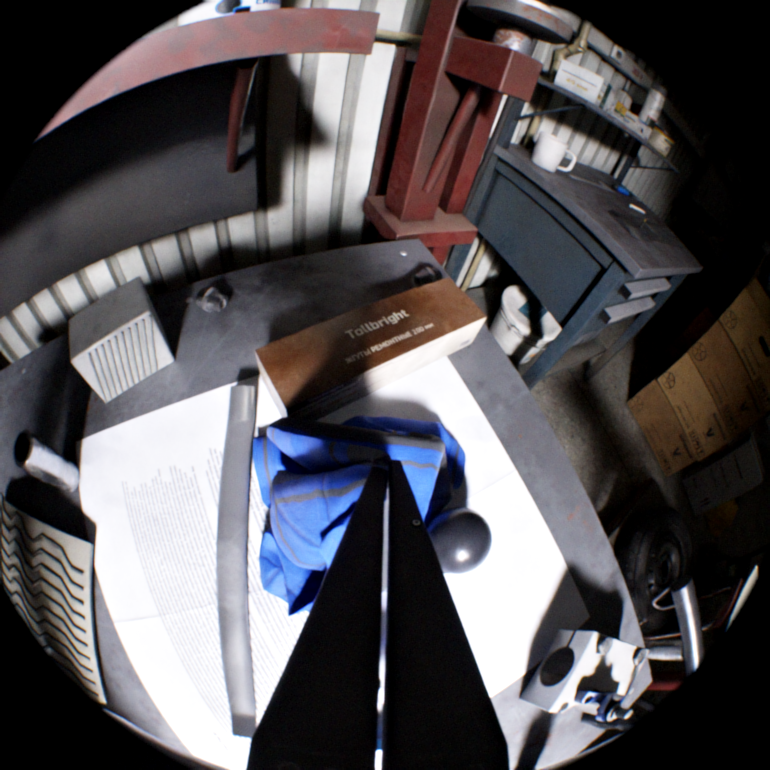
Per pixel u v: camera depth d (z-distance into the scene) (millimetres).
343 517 150
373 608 71
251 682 165
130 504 221
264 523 240
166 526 221
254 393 276
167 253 675
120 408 261
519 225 794
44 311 547
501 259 1282
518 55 172
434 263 424
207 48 70
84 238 261
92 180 210
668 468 1231
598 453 1261
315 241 872
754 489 1330
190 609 191
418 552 91
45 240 218
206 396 284
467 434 306
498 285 1371
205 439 264
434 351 319
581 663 160
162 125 212
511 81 203
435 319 309
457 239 497
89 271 569
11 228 161
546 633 216
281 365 260
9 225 155
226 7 73
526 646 209
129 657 148
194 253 720
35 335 571
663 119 666
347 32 89
